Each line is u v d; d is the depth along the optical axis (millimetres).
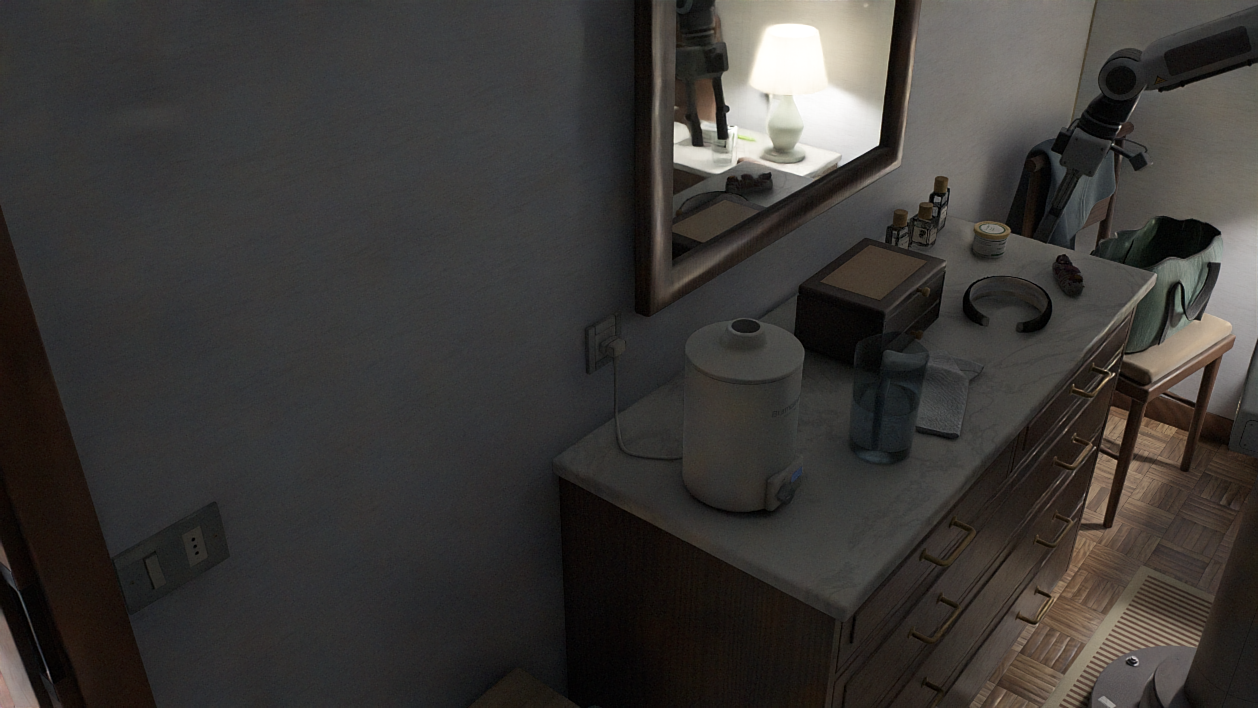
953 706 2086
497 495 1616
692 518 1538
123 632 1167
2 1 895
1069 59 2933
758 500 1527
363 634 1486
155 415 1129
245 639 1324
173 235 1080
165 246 1077
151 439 1135
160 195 1056
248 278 1163
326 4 1129
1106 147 1792
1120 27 2928
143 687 1211
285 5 1093
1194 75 1712
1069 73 2969
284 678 1397
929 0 2183
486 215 1409
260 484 1265
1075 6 2838
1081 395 1985
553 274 1552
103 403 1080
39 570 1069
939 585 1742
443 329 1416
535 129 1428
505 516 1648
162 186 1054
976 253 2246
